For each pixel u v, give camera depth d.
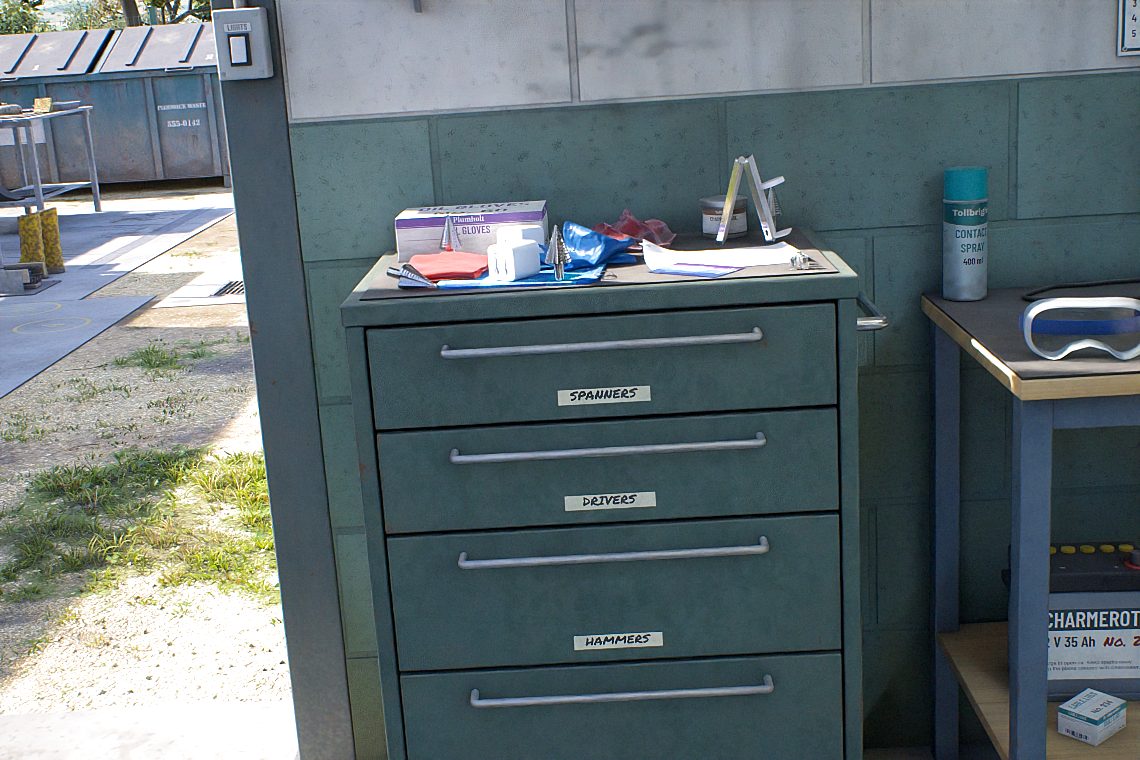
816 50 2.233
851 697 1.994
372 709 2.513
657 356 1.879
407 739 2.017
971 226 2.197
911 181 2.280
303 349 2.358
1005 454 2.389
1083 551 2.168
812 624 1.967
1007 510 2.410
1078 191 2.280
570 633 1.975
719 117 2.262
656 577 1.953
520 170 2.284
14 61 12.386
